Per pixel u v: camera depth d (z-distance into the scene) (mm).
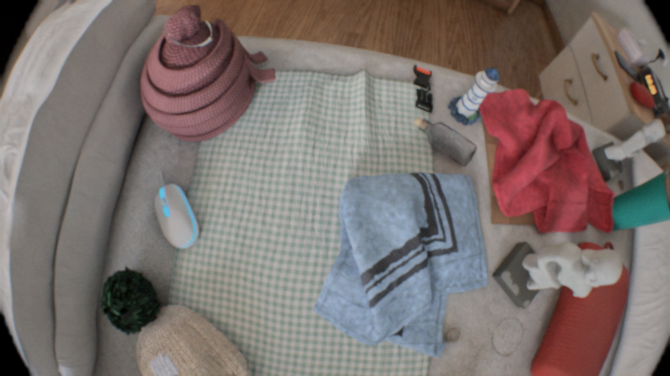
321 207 396
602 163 422
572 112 754
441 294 364
